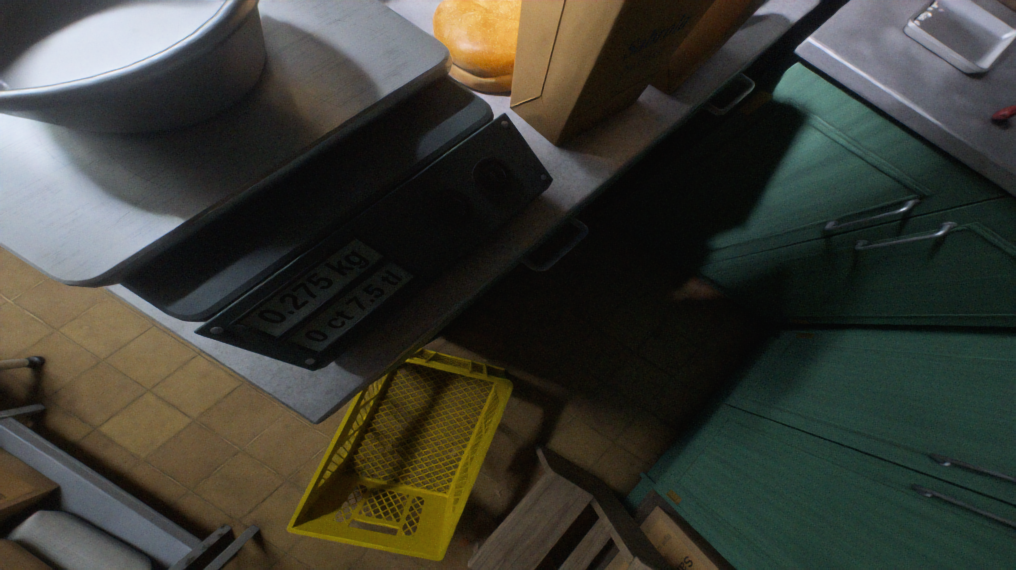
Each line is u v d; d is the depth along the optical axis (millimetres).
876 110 453
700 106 405
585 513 1017
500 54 260
